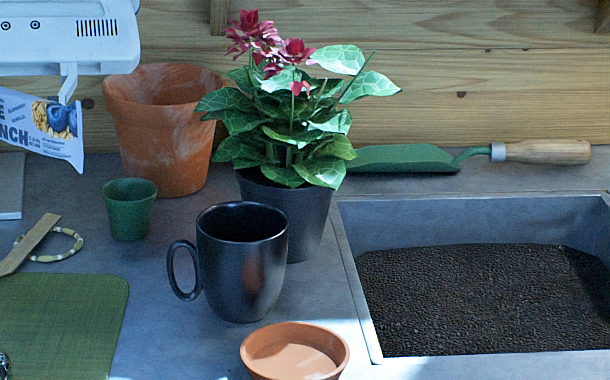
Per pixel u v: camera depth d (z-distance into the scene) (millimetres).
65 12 1057
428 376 1120
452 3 1494
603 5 1498
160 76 1469
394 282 1406
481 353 1272
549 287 1399
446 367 1134
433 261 1441
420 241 1472
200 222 1174
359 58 1257
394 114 1550
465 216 1464
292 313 1209
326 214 1292
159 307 1211
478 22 1509
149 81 1466
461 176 1503
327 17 1484
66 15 1057
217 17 1424
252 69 1244
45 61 1041
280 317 1202
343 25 1491
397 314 1339
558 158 1509
